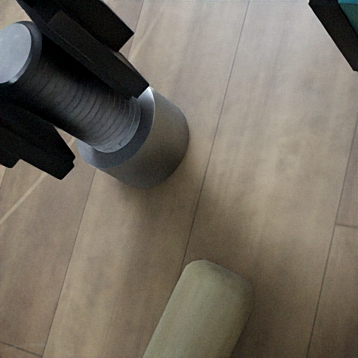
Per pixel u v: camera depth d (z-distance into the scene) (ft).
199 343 0.517
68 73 0.560
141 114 0.642
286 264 0.590
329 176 0.593
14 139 0.535
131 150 0.635
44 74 0.539
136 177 0.668
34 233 0.763
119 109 0.620
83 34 0.506
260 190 0.626
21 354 0.721
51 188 0.770
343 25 0.521
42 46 0.528
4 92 0.538
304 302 0.572
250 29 0.686
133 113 0.633
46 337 0.709
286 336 0.571
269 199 0.618
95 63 0.530
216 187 0.652
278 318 0.580
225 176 0.650
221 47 0.699
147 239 0.677
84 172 0.750
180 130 0.673
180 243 0.655
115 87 0.565
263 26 0.679
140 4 0.781
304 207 0.597
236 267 0.615
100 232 0.712
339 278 0.562
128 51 0.769
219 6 0.717
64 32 0.495
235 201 0.636
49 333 0.709
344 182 0.584
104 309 0.680
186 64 0.718
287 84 0.644
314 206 0.592
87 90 0.579
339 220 0.576
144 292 0.661
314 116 0.619
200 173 0.667
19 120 0.548
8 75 0.529
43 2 0.492
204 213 0.651
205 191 0.658
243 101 0.665
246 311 0.532
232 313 0.522
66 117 0.585
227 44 0.696
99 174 0.737
